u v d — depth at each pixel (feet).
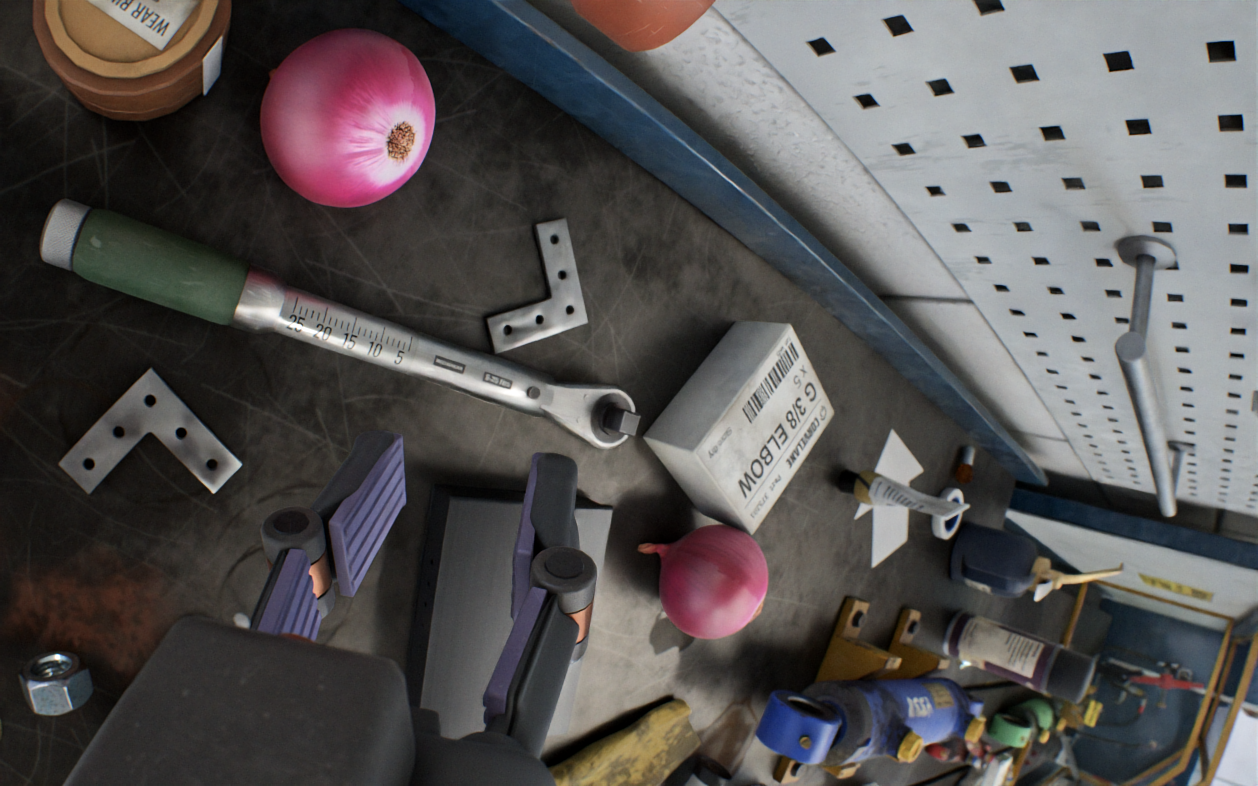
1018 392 1.996
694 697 1.529
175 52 0.601
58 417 0.693
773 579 1.647
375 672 0.213
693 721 1.543
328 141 0.690
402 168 0.785
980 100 0.741
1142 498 2.609
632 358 1.271
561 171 1.122
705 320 1.375
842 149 1.126
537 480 0.541
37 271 0.653
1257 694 5.156
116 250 0.649
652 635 1.405
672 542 1.366
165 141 0.735
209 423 0.828
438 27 0.945
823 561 1.781
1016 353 1.511
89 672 0.732
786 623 1.717
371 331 0.892
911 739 1.510
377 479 0.520
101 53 0.552
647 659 1.410
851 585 1.902
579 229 1.161
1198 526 2.634
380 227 0.946
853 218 1.369
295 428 0.907
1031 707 4.035
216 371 0.826
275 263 0.858
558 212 1.130
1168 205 0.724
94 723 0.735
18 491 0.663
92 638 0.736
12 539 0.659
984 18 0.605
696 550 1.256
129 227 0.664
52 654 0.686
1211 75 0.490
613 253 1.212
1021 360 1.539
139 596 0.780
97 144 0.677
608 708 1.360
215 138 0.777
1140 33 0.502
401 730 0.218
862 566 1.925
